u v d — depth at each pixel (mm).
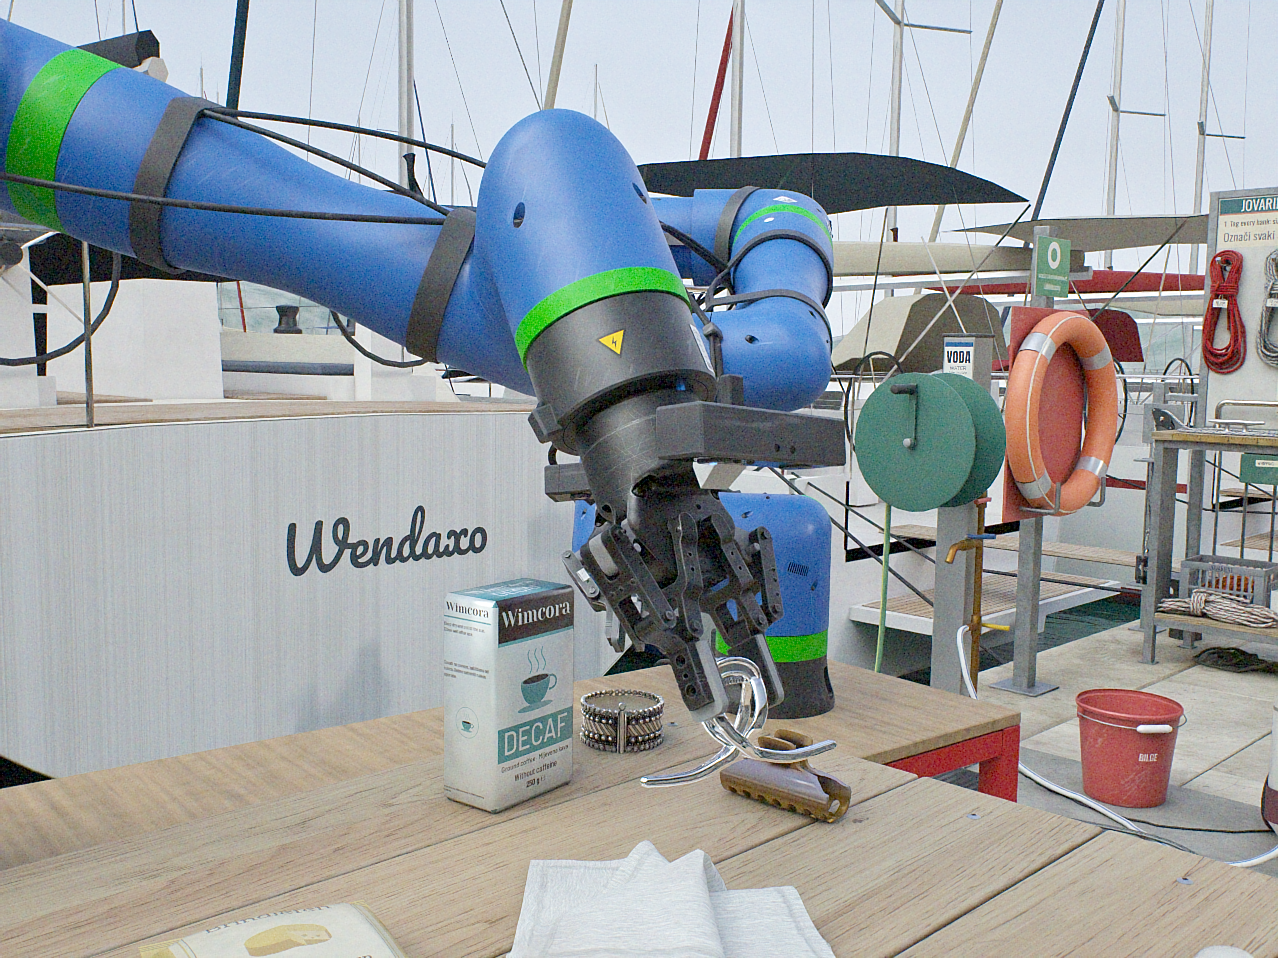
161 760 1247
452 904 690
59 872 724
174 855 750
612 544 616
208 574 4228
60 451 3847
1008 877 737
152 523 4074
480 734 823
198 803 1131
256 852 757
